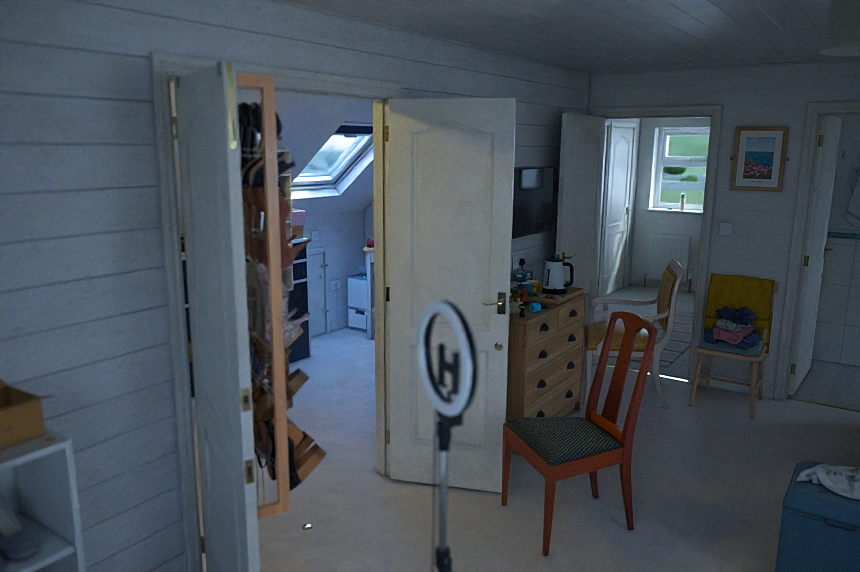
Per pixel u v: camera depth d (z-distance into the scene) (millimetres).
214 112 1958
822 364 5762
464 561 2999
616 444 3126
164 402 2490
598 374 3391
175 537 2604
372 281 6280
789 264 4750
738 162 4830
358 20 3085
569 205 4892
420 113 3277
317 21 2884
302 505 3451
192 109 2170
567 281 4615
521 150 4548
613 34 3485
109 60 2166
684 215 8491
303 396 4934
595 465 3065
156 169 2348
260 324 2252
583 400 4831
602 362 3385
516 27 3301
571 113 4706
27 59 1967
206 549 2689
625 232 8655
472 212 3314
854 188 5497
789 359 4893
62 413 2183
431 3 2755
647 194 8703
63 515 1904
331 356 5865
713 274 4974
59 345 2145
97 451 2296
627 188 8513
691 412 4699
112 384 2311
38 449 1778
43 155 2036
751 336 4646
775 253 4804
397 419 3626
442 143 3282
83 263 2177
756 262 4883
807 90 4534
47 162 2048
